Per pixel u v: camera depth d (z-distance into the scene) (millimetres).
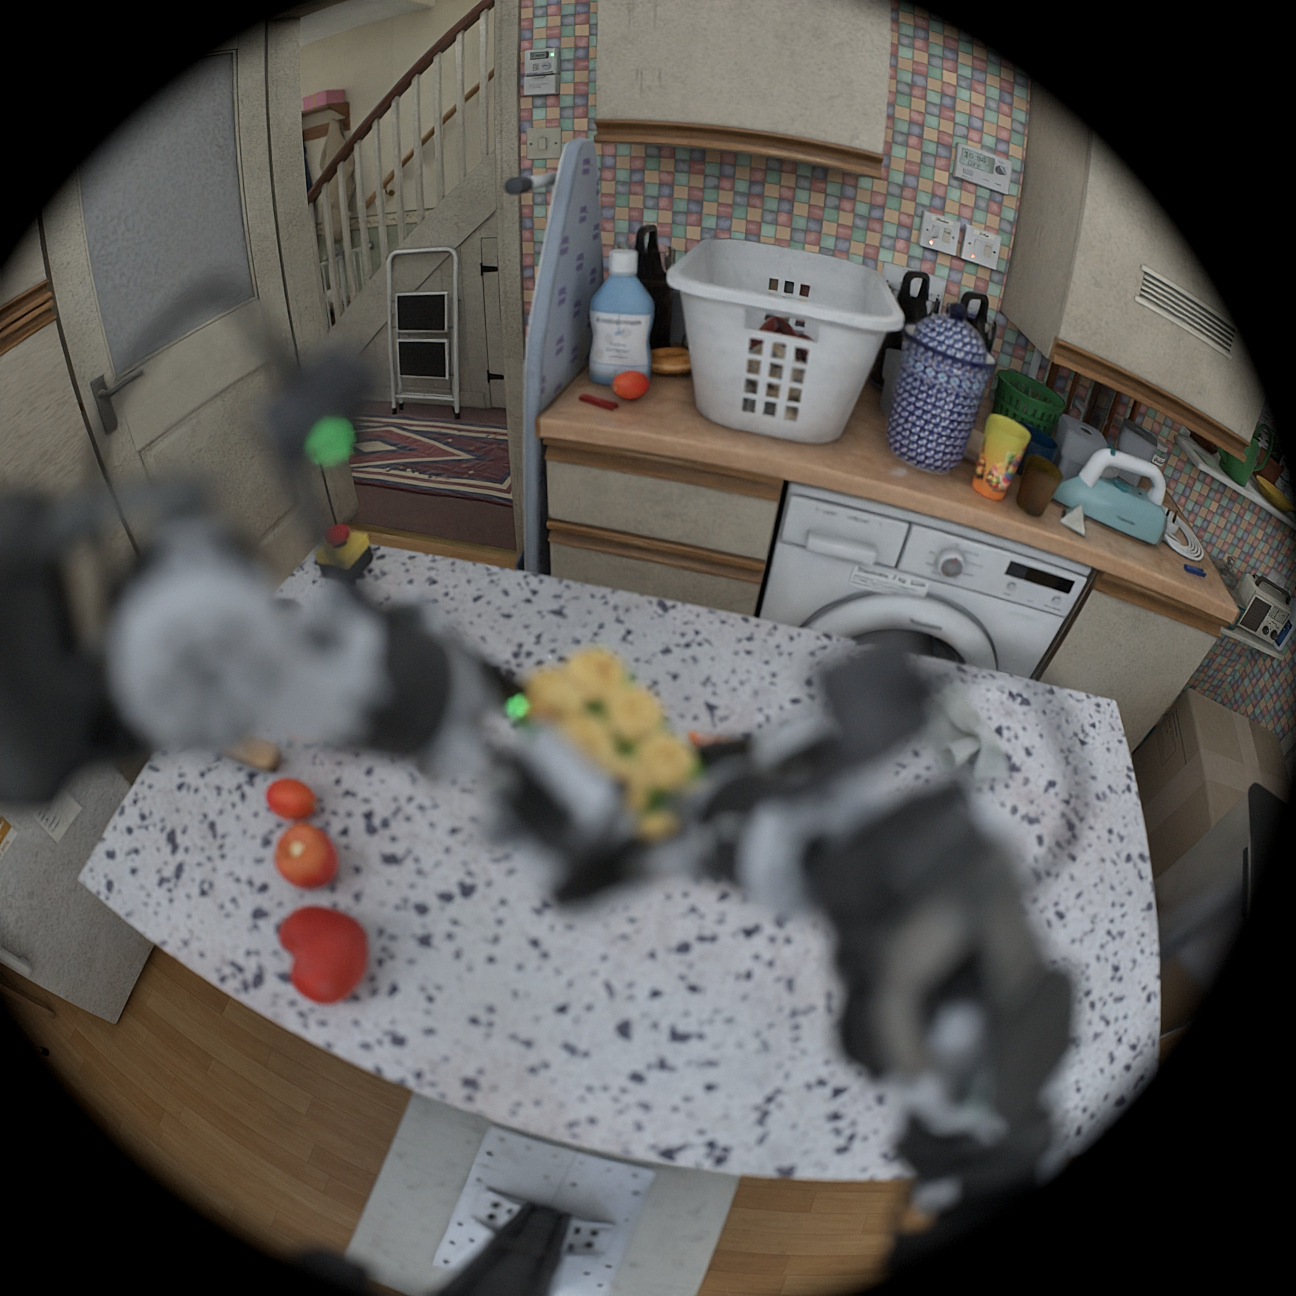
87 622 1100
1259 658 1219
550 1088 488
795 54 645
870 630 1093
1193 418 740
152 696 138
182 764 724
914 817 173
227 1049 997
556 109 1053
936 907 146
